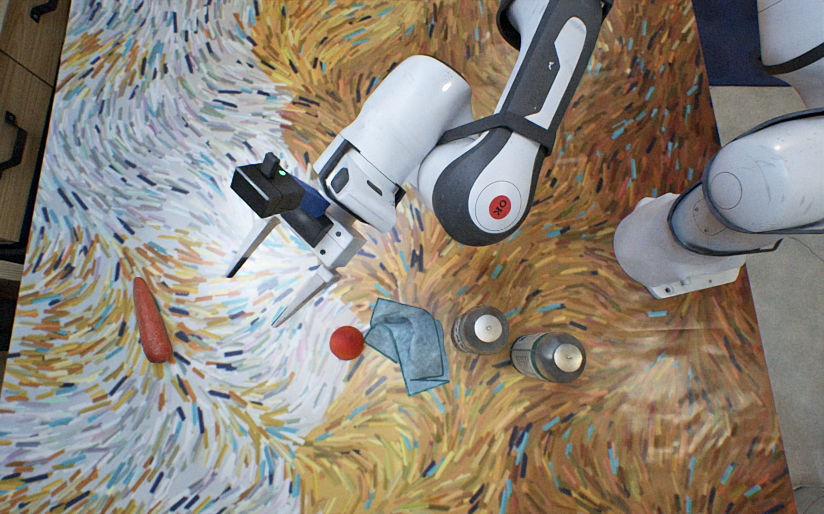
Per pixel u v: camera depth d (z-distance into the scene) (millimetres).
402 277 715
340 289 709
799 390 1389
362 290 709
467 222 378
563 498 641
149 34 816
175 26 821
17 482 639
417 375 664
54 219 732
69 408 664
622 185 755
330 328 695
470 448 656
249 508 634
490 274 717
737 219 397
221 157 760
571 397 674
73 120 774
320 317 698
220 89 791
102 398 667
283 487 641
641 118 785
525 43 369
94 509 632
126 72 797
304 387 674
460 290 710
